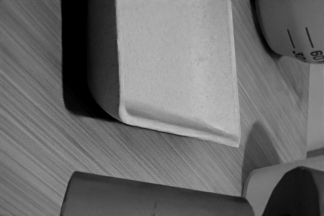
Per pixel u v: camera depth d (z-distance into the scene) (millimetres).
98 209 52
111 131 193
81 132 179
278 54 363
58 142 169
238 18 310
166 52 222
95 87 174
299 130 381
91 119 184
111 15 167
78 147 177
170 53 225
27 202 155
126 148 200
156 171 215
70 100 176
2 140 150
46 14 172
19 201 152
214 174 258
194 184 240
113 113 165
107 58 168
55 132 168
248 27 322
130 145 202
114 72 164
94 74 175
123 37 196
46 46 170
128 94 195
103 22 171
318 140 865
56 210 164
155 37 216
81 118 180
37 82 164
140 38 206
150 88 208
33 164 159
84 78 184
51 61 171
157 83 213
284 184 65
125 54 196
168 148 225
